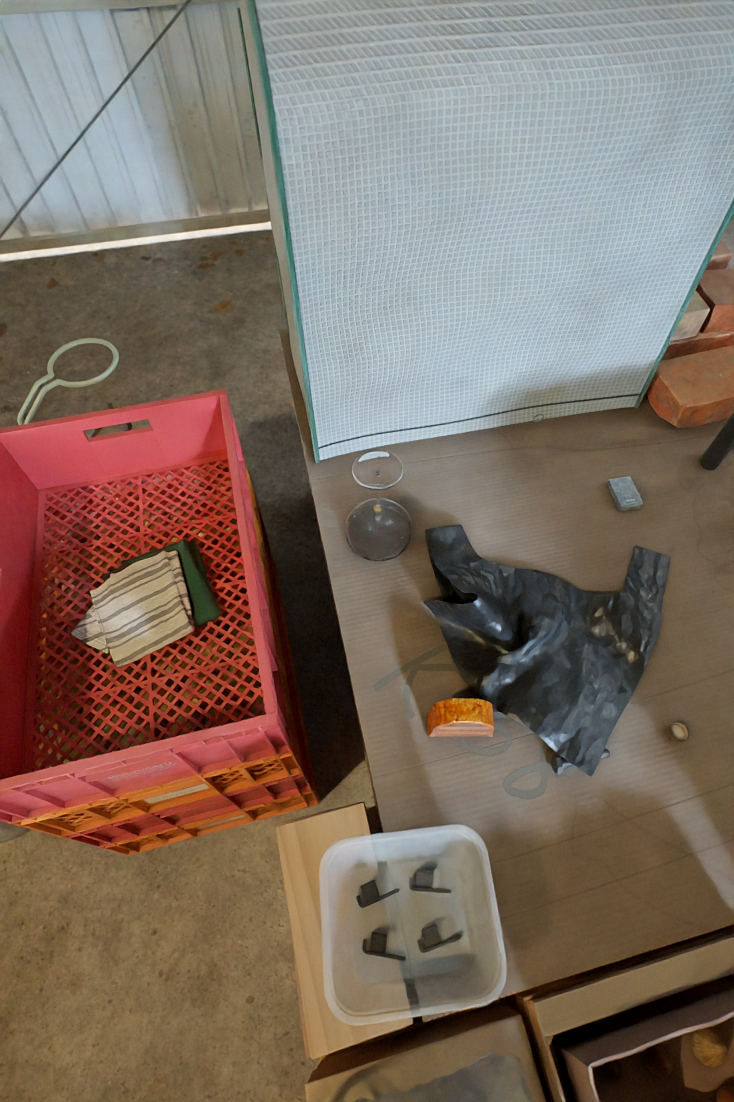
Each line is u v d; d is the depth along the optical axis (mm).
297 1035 1086
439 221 744
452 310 866
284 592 1555
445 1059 668
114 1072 1054
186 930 1165
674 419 1093
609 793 780
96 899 1188
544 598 893
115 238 2301
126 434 1086
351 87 610
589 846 746
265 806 1278
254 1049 1074
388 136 650
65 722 909
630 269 870
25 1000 1103
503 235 786
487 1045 675
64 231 2285
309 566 1597
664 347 1018
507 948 689
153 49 1888
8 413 1856
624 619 887
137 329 2071
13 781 722
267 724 767
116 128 2052
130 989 1115
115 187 2203
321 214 697
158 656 968
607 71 651
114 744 895
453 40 620
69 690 936
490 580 920
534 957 685
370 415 1007
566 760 784
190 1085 1047
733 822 764
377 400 980
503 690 829
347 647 877
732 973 673
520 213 763
